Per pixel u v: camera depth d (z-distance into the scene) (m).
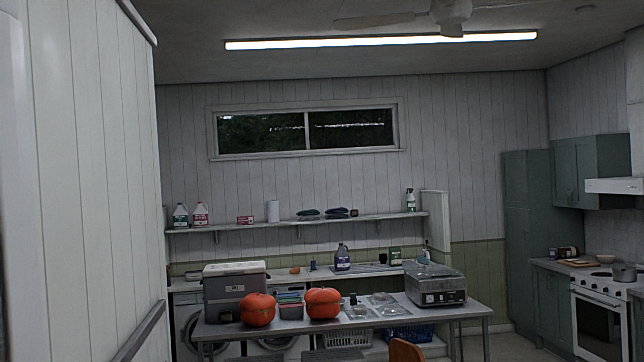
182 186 6.049
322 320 3.891
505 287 6.456
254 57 4.924
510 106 6.437
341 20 2.867
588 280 4.738
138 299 1.022
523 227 5.979
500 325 6.448
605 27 4.571
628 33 4.719
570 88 5.991
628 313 4.278
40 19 0.620
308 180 6.195
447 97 6.355
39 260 0.575
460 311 3.914
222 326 3.889
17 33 0.453
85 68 0.779
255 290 4.045
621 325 4.327
